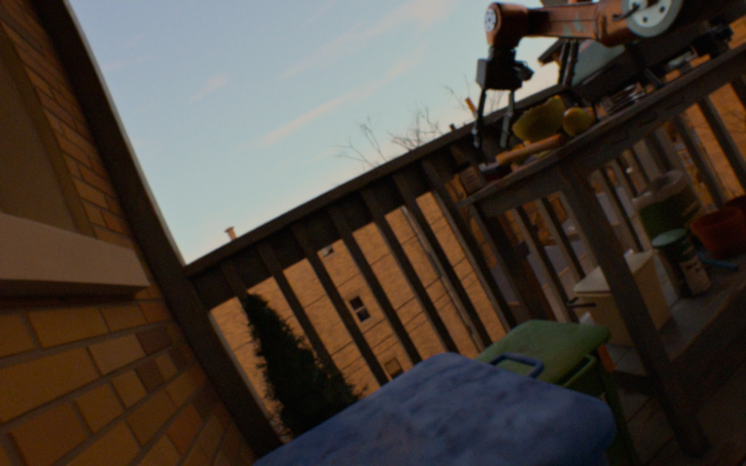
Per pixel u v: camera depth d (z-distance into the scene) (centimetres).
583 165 81.3
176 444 64.0
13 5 92.8
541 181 88.6
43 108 79.6
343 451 50.2
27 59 82.7
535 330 97.1
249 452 101.4
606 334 76.4
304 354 84.6
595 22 53.9
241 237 110.7
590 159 82.0
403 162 124.7
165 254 107.5
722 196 140.5
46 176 75.6
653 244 103.4
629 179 150.7
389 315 120.0
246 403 106.6
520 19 68.8
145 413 60.1
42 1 108.4
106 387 52.7
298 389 82.3
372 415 57.6
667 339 88.3
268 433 106.6
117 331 67.0
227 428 97.4
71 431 40.6
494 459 32.8
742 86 117.6
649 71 97.6
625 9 45.3
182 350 98.4
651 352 77.9
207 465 70.9
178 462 61.4
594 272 109.5
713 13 40.7
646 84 105.6
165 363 81.7
